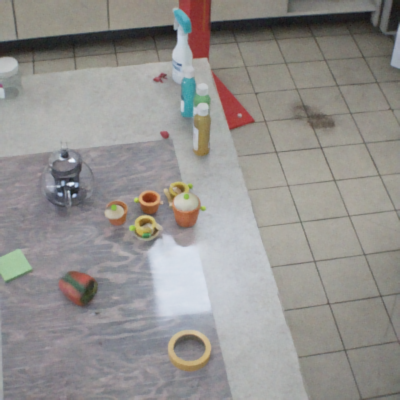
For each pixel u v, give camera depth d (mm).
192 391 1806
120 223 2136
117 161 2312
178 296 1990
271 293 2005
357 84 3878
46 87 2542
